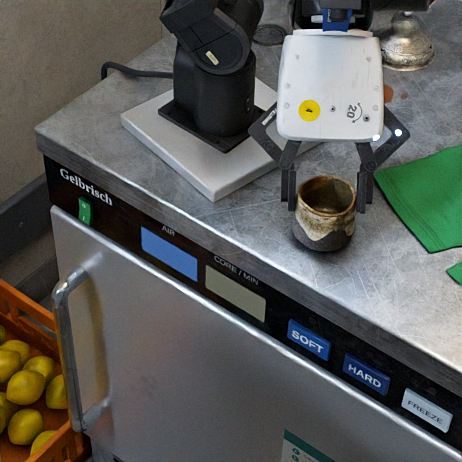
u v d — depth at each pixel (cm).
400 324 93.6
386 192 105.3
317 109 95.2
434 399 95.9
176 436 134.4
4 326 186.3
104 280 122.4
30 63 175.9
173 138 108.8
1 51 168.6
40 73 179.3
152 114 111.5
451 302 95.6
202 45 99.4
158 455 141.4
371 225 102.5
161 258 112.1
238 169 105.5
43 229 197.9
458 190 105.6
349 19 91.3
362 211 97.1
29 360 174.7
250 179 106.1
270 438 118.9
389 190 105.6
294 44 94.8
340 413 106.6
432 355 91.3
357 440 107.5
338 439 109.7
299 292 98.3
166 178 106.7
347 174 107.8
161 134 109.2
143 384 131.7
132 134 111.5
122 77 118.7
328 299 96.1
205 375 120.1
